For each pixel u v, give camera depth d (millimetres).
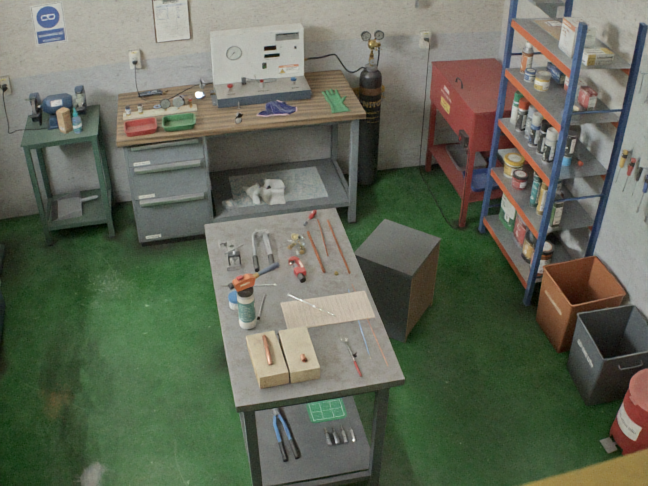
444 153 5349
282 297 3164
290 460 3300
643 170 3573
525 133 4222
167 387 3861
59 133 4403
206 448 3554
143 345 4101
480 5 4877
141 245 4813
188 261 4690
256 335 2892
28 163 4389
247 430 2836
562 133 3657
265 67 4609
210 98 4611
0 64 4344
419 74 5119
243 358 2882
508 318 4303
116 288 4476
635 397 3315
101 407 3733
